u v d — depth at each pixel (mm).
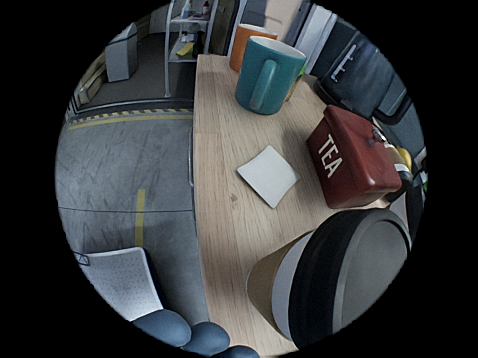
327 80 301
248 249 131
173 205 989
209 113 206
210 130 190
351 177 137
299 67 169
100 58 1295
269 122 224
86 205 797
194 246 892
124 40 1088
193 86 1709
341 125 149
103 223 790
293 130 228
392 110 323
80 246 639
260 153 179
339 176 153
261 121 221
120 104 1327
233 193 155
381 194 150
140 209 916
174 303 683
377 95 237
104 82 1495
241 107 228
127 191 948
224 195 152
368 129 169
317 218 161
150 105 1412
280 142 208
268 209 155
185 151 1221
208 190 151
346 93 270
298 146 212
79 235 674
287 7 354
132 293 521
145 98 1422
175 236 894
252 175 162
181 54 1268
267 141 203
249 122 214
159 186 1029
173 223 931
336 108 167
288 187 169
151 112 1357
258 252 131
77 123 1085
